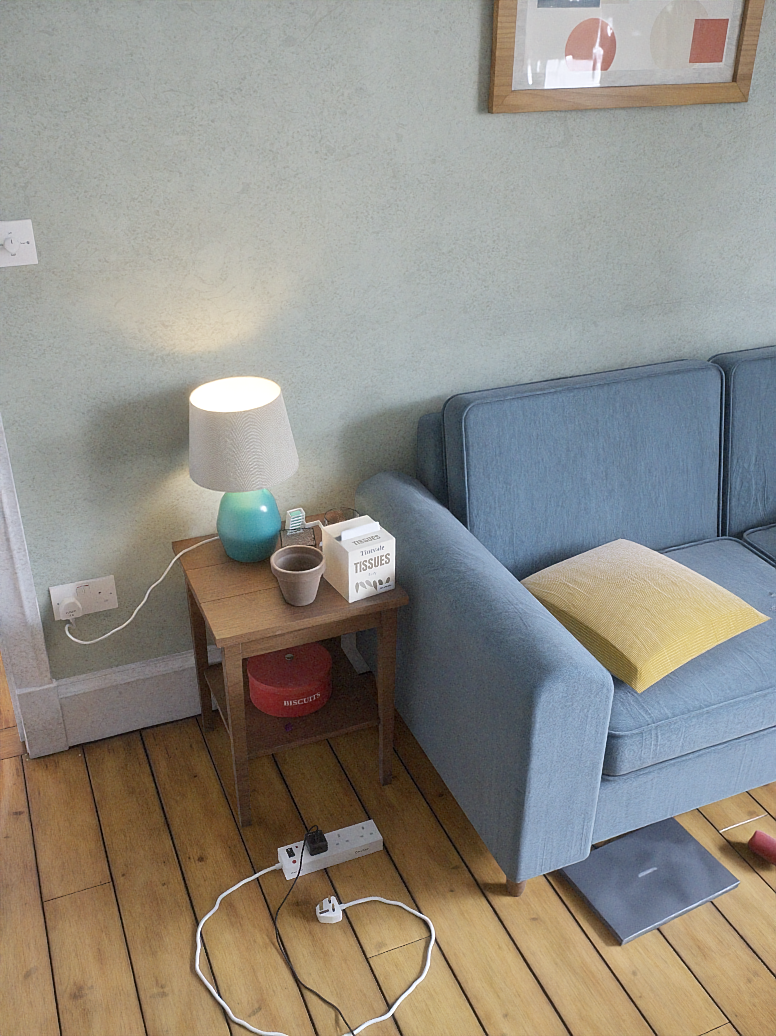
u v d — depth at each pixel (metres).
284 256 2.159
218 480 2.067
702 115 2.409
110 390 2.142
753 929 2.038
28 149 1.870
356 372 2.356
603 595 2.082
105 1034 1.825
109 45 1.845
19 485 2.158
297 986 1.919
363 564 2.068
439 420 2.380
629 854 2.182
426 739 2.253
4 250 1.924
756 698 2.016
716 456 2.546
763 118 2.481
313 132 2.063
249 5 1.907
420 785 2.391
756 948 1.998
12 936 2.008
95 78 1.860
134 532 2.318
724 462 2.584
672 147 2.416
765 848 2.167
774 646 2.136
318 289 2.224
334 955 1.976
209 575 2.184
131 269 2.044
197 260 2.089
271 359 2.256
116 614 2.398
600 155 2.349
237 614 2.053
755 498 2.625
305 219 2.140
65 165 1.907
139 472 2.254
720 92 2.361
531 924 2.044
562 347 2.557
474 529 2.324
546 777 1.841
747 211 2.592
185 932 2.020
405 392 2.434
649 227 2.495
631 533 2.490
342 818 2.296
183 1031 1.832
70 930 2.022
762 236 2.649
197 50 1.907
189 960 1.963
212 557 2.251
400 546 2.191
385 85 2.077
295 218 2.130
